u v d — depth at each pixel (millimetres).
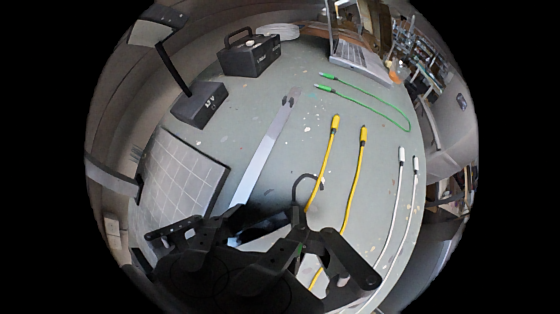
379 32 852
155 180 139
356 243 113
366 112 189
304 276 102
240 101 207
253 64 197
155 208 120
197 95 176
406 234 97
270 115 190
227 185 151
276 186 149
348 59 237
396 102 204
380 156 156
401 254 86
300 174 154
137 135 201
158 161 152
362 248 109
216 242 60
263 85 221
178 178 140
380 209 127
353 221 126
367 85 222
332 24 170
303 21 750
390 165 149
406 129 174
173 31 54
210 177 140
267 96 207
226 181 154
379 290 61
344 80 225
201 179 139
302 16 811
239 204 120
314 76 228
